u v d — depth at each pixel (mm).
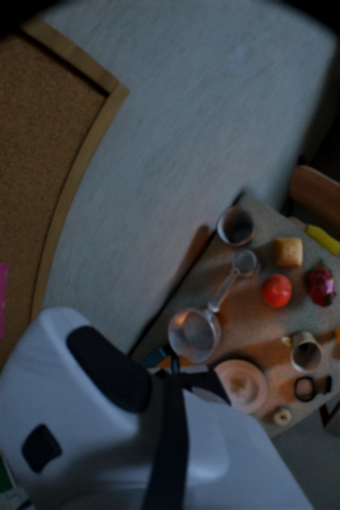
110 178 242
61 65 96
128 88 162
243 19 138
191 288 622
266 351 473
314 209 461
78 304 370
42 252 221
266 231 481
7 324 240
